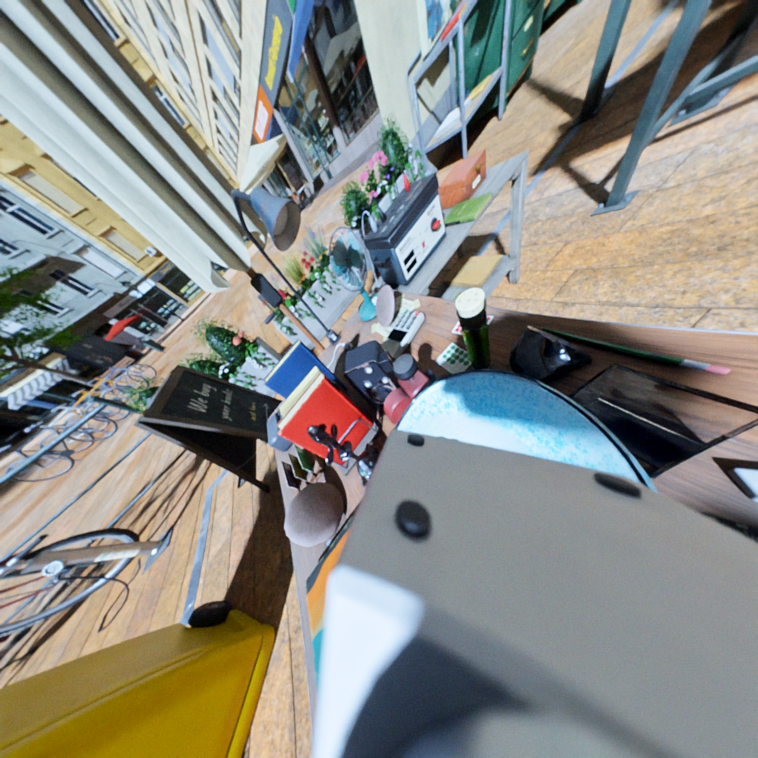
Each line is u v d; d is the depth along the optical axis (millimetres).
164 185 731
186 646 1070
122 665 987
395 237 863
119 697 787
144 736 813
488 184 1053
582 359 333
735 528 232
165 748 846
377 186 2511
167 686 847
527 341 340
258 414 1629
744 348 285
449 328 527
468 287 1384
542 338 335
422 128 2916
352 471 471
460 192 1072
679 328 316
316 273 2324
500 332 443
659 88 1075
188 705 884
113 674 948
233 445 1602
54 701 875
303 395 375
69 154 695
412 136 2891
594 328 359
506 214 1820
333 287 2484
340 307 2626
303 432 380
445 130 2739
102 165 675
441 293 1507
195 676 897
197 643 1089
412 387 373
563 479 55
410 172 2548
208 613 1247
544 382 353
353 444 473
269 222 385
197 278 869
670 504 53
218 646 983
